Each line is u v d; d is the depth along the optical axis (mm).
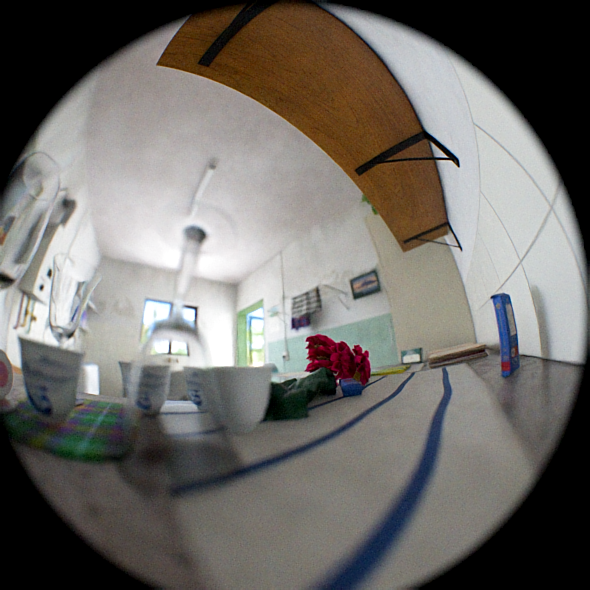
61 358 61
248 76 133
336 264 1911
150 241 2108
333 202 1849
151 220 1741
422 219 504
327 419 183
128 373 158
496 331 258
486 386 111
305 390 203
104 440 66
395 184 385
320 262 2101
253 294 3252
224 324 3523
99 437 65
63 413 51
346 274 1791
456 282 623
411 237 616
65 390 59
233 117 848
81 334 1590
